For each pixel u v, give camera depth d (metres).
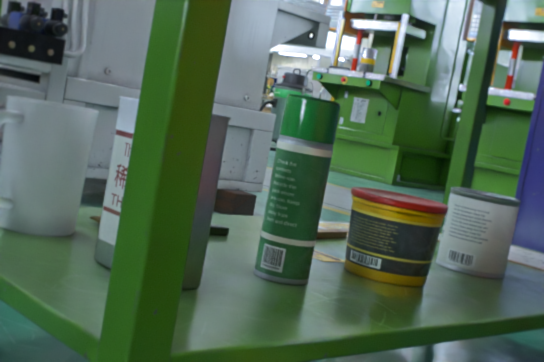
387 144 6.461
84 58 2.542
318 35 3.235
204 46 0.552
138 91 2.633
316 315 0.784
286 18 3.135
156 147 0.549
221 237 1.131
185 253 0.576
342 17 6.730
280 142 0.901
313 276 0.975
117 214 0.807
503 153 5.710
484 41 1.780
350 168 6.770
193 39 0.544
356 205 1.042
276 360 0.671
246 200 2.958
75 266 0.798
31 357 1.143
